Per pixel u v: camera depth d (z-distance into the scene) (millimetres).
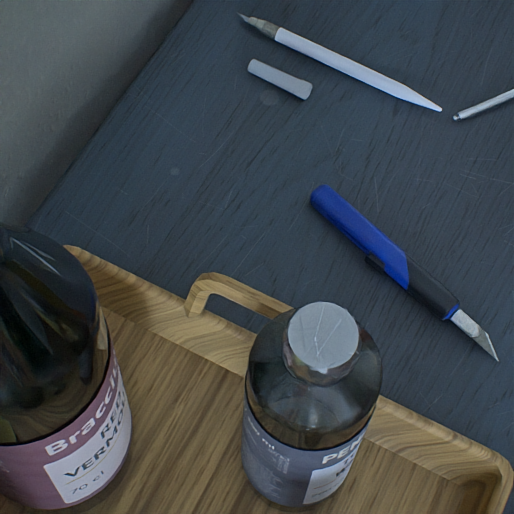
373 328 539
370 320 541
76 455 399
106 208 567
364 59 627
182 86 611
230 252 557
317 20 641
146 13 654
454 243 566
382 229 569
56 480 413
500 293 552
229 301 543
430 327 541
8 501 479
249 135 596
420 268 544
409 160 592
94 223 562
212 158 587
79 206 567
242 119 601
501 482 471
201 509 482
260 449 410
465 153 596
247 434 419
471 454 479
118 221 564
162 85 611
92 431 393
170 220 565
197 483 487
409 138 600
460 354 534
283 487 437
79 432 381
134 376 512
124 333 524
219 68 619
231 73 617
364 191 580
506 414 519
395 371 527
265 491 458
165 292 511
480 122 608
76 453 397
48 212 564
